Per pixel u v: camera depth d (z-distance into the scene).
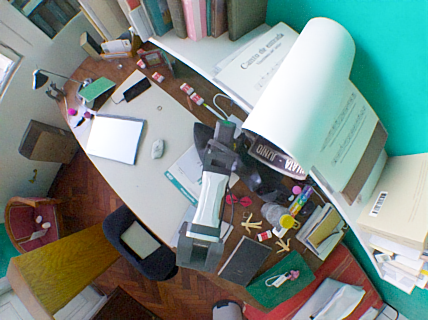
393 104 0.188
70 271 0.612
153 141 0.762
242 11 0.222
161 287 1.445
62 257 0.624
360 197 0.281
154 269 0.710
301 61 0.165
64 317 0.740
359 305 0.890
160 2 0.205
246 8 0.219
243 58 0.251
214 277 0.741
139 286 1.444
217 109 0.771
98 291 1.391
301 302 0.907
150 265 0.713
